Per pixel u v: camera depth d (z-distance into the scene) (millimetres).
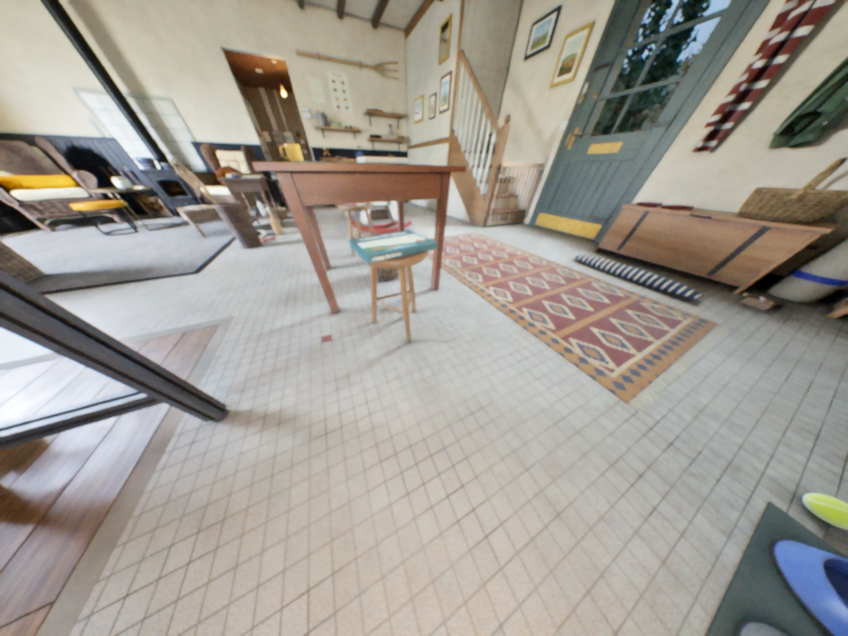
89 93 2447
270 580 387
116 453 555
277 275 1478
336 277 1462
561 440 594
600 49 1824
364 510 468
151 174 2786
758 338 970
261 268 1577
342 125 3575
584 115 2055
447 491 497
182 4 2353
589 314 1110
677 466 544
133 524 446
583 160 2161
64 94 2391
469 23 2210
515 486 506
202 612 359
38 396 689
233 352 861
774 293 1293
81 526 443
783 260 1154
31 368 783
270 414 647
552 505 478
